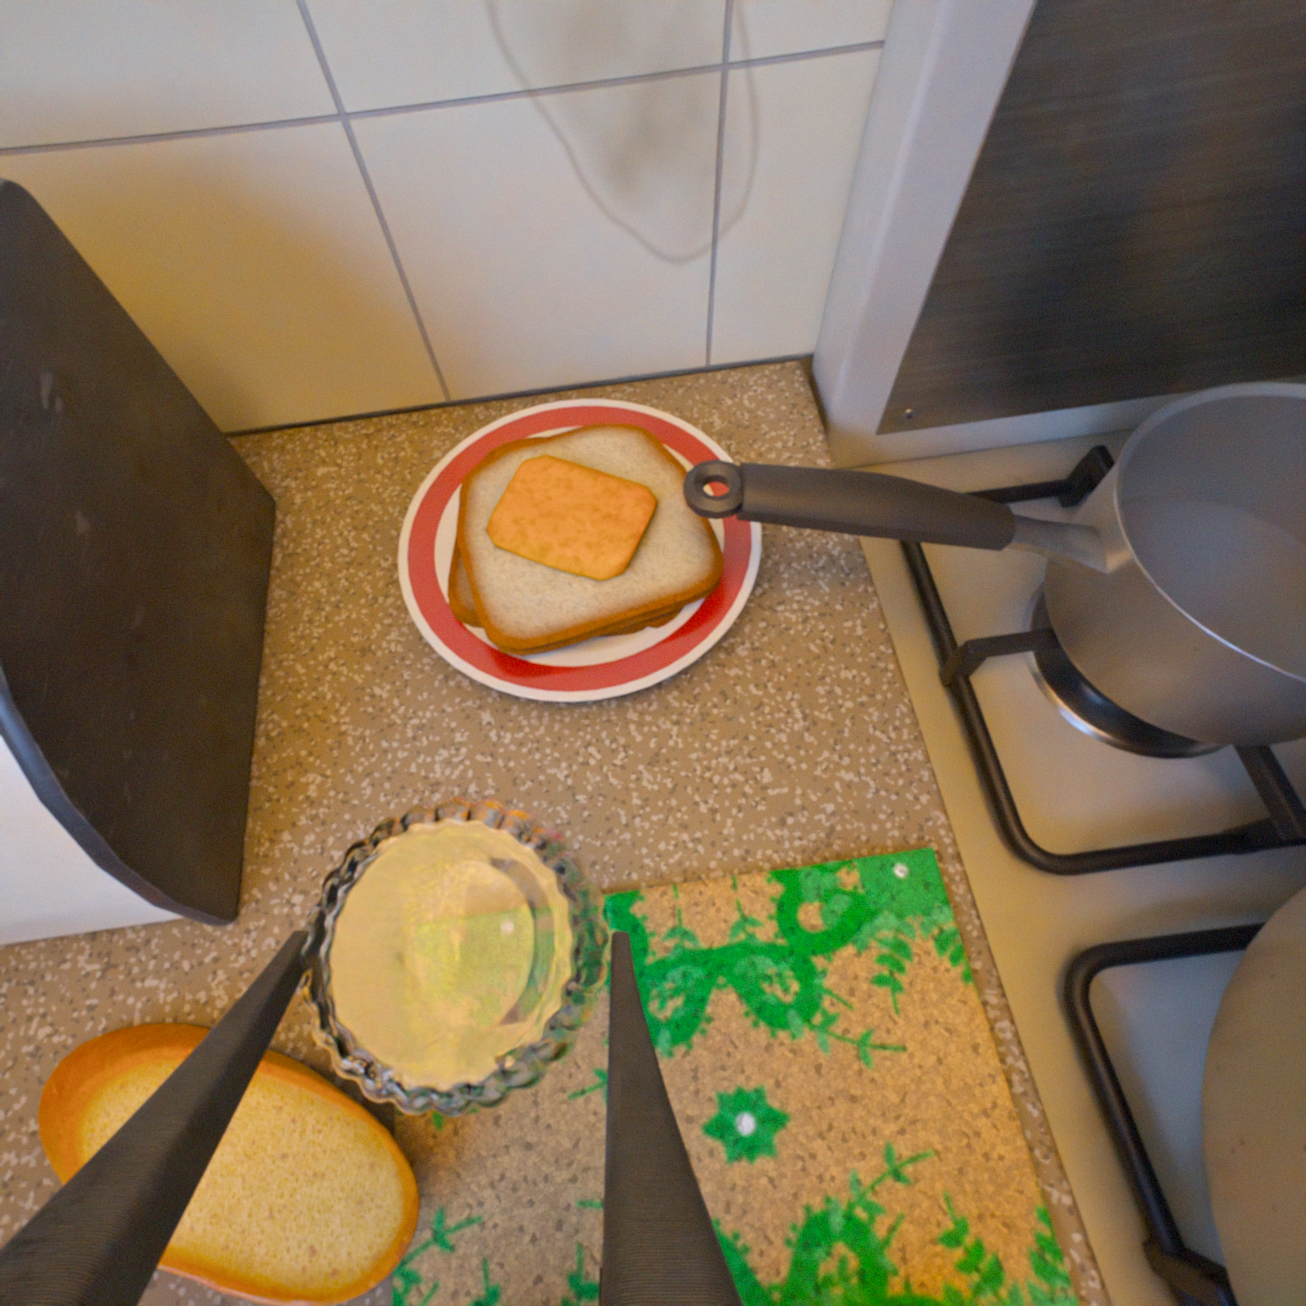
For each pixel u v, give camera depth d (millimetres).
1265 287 364
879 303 342
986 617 404
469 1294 244
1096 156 292
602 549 327
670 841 309
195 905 276
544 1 263
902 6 267
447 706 340
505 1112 266
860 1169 253
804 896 293
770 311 394
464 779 325
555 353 401
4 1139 274
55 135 281
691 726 330
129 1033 279
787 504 274
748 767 321
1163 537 366
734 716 331
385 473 402
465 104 288
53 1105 266
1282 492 352
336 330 370
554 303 372
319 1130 251
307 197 311
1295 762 362
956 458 452
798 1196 251
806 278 379
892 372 382
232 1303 249
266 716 342
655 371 421
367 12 259
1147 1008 319
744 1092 265
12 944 303
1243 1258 204
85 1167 109
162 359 306
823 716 329
